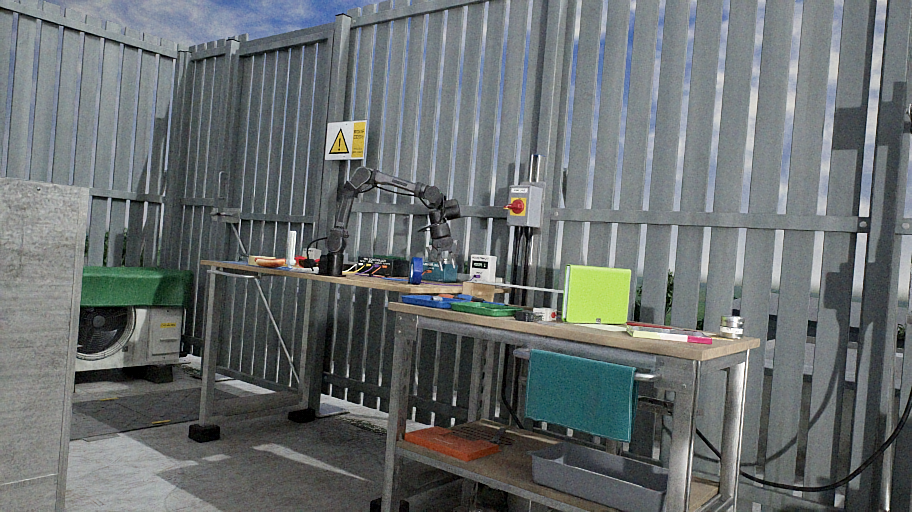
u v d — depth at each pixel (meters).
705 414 2.372
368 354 3.418
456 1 3.127
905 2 1.983
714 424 2.352
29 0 3.848
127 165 4.351
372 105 3.484
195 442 2.935
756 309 2.284
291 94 3.849
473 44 3.092
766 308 2.264
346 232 2.584
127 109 4.327
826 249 2.162
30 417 1.146
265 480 2.549
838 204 2.146
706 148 2.413
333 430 3.295
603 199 2.653
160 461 2.662
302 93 3.788
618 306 1.911
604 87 2.673
